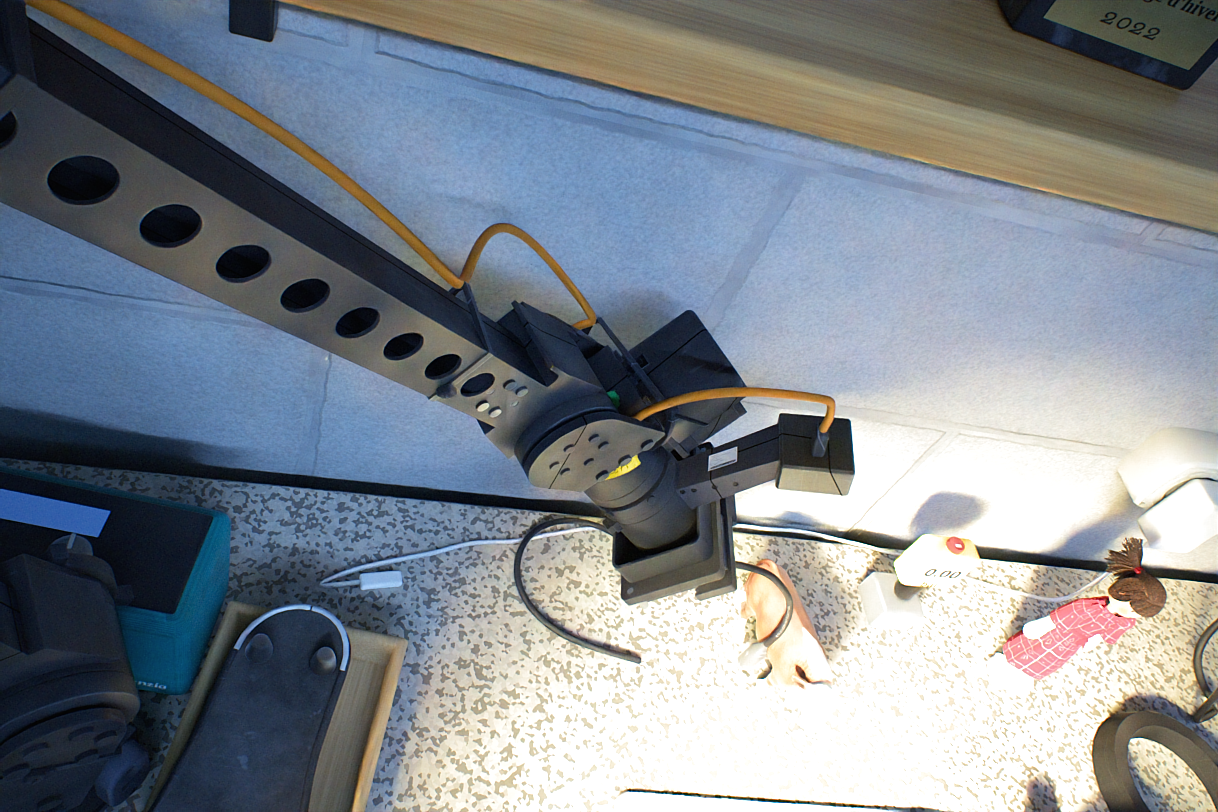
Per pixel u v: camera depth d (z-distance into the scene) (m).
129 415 0.677
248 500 0.697
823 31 0.291
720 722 0.704
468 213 0.558
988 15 0.346
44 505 0.541
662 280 0.614
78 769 0.451
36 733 0.406
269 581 0.663
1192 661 0.903
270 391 0.669
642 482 0.549
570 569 0.746
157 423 0.687
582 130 0.519
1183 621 0.934
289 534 0.690
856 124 0.289
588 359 0.523
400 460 0.747
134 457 0.716
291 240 0.285
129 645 0.538
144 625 0.524
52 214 0.239
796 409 0.737
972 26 0.334
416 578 0.699
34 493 0.544
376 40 0.469
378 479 0.765
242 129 0.502
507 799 0.620
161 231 0.284
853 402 0.736
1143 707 0.847
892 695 0.769
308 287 0.348
